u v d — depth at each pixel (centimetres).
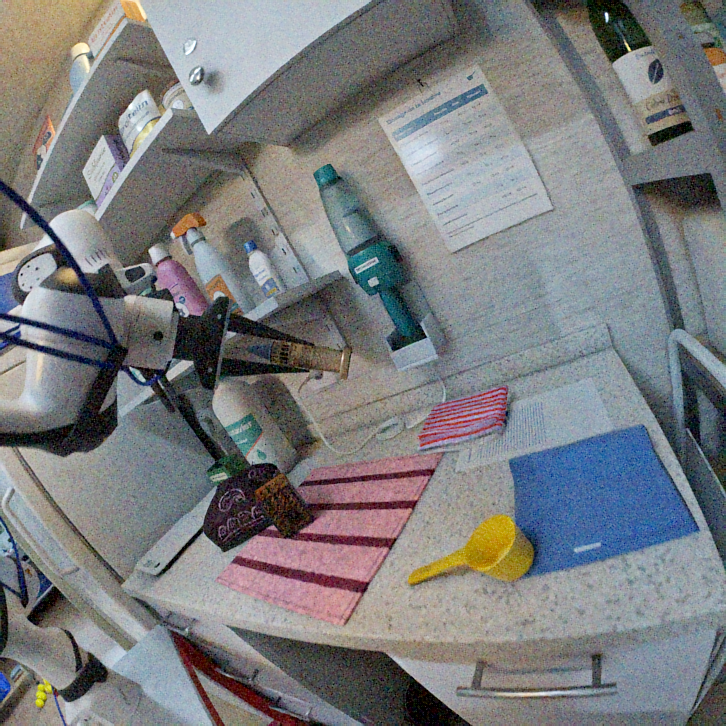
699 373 49.2
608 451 38.0
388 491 57.9
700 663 25.3
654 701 31.4
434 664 37.9
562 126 49.2
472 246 64.6
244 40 36.5
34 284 38.3
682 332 48.5
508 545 35.4
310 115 56.0
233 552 63.5
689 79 18.3
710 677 40.9
